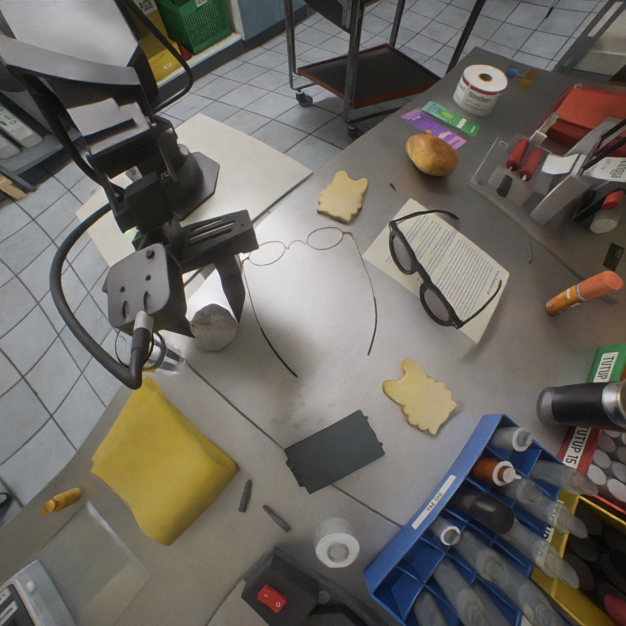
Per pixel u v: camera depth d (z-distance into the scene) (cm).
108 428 29.8
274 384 31.9
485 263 36.3
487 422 28.2
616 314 34.5
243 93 173.3
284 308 34.3
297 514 27.7
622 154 42.4
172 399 31.2
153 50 155.6
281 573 21.6
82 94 14.4
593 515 23.7
